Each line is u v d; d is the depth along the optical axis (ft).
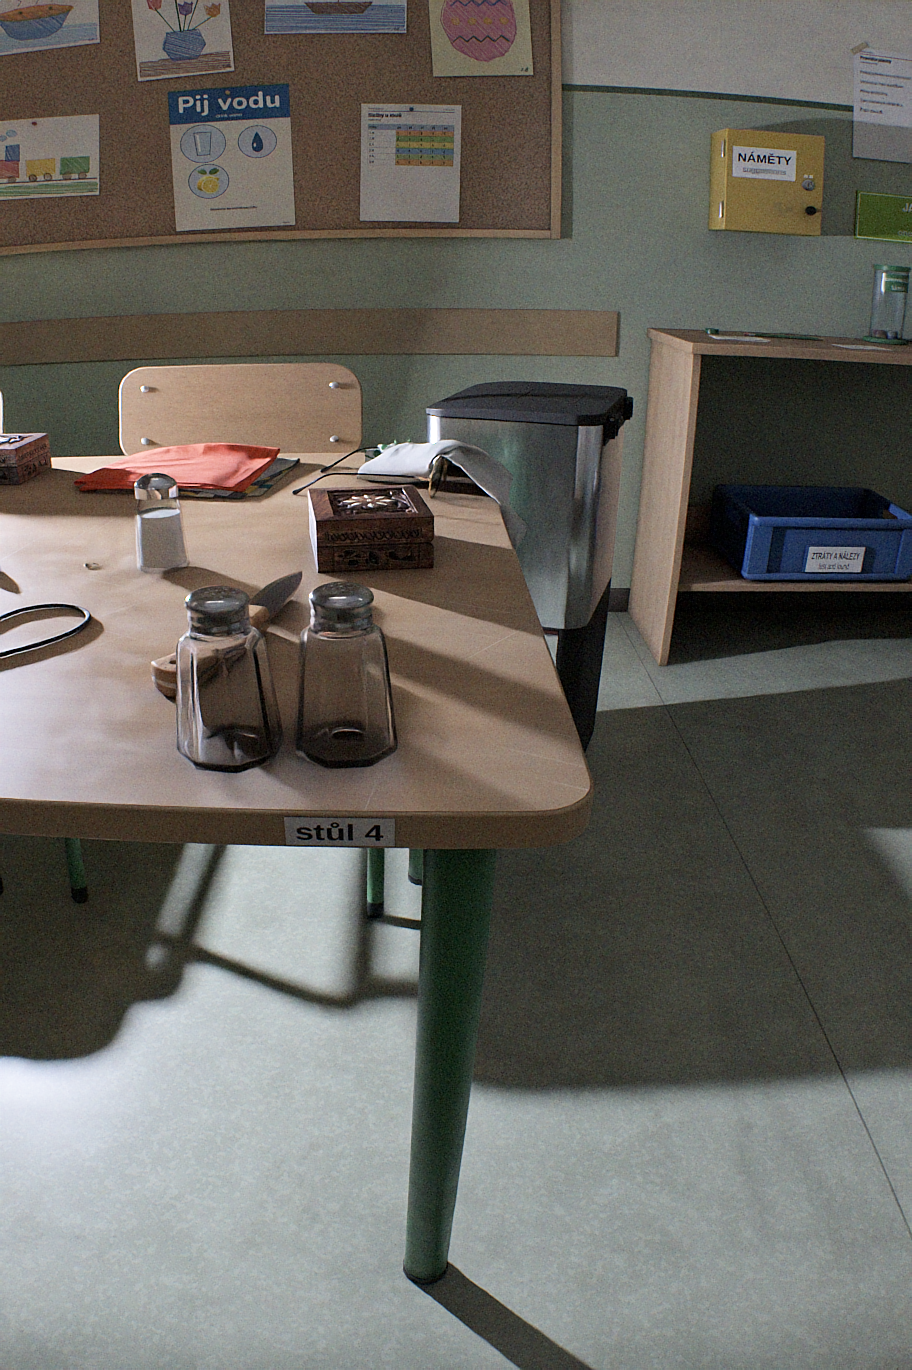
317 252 6.725
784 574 6.495
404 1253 2.547
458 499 3.150
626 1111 3.089
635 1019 3.553
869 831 4.697
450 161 6.360
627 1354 2.126
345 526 2.429
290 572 2.486
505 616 2.177
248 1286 2.423
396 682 1.864
